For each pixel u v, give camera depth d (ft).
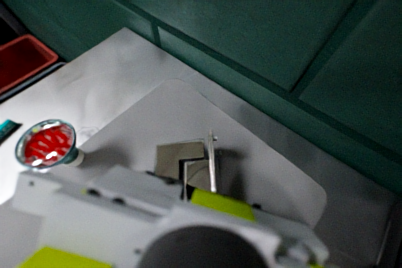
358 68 0.493
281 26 0.537
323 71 0.555
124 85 0.892
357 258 0.606
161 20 0.862
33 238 0.605
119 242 0.254
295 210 0.649
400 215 0.630
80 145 0.742
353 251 0.613
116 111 0.829
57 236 0.256
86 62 0.952
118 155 0.726
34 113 0.819
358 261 0.602
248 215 0.275
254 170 0.707
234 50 0.709
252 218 0.270
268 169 0.710
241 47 0.678
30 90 0.872
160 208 0.280
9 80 3.367
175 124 0.787
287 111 0.764
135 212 0.259
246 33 0.625
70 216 0.250
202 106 0.828
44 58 3.565
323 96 0.611
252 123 0.811
